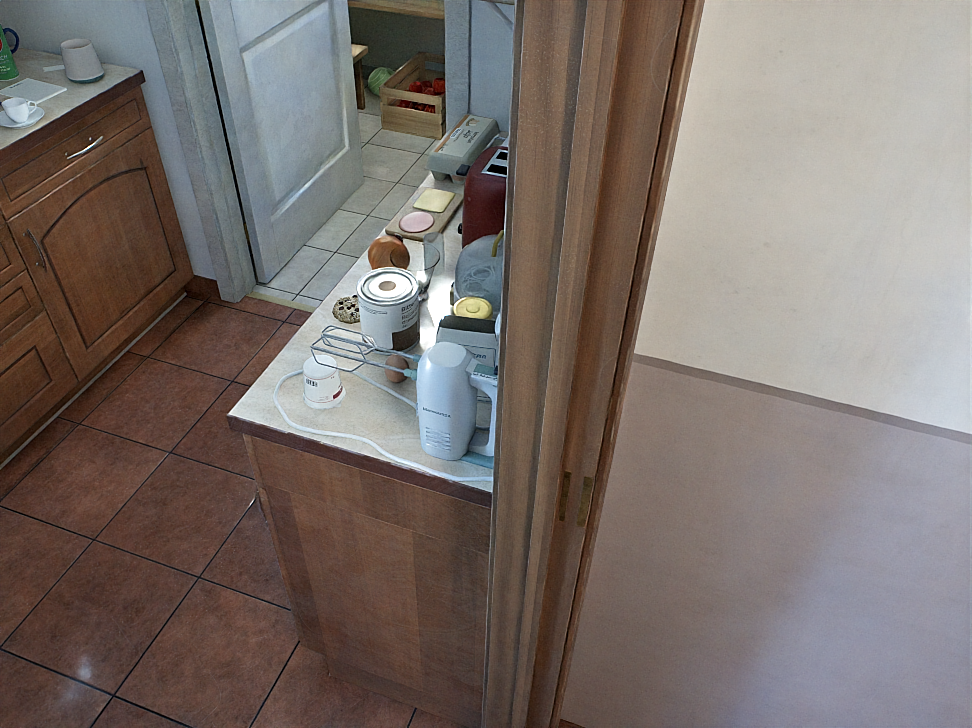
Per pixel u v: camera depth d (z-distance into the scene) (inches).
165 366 103.36
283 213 116.27
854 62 27.20
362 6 150.62
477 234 62.13
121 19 89.25
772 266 33.22
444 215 68.22
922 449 36.57
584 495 38.27
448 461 48.12
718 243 33.40
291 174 115.96
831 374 35.65
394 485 49.26
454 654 61.25
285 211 116.67
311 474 51.74
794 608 47.11
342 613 63.40
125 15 88.71
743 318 35.35
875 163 29.11
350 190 135.31
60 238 86.91
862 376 35.16
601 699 62.49
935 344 32.95
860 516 40.57
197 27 91.39
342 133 128.48
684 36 23.54
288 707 70.47
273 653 74.21
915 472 37.56
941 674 46.36
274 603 78.18
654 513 45.95
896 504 39.23
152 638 75.08
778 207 31.47
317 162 122.39
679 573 48.75
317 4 112.02
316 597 63.16
